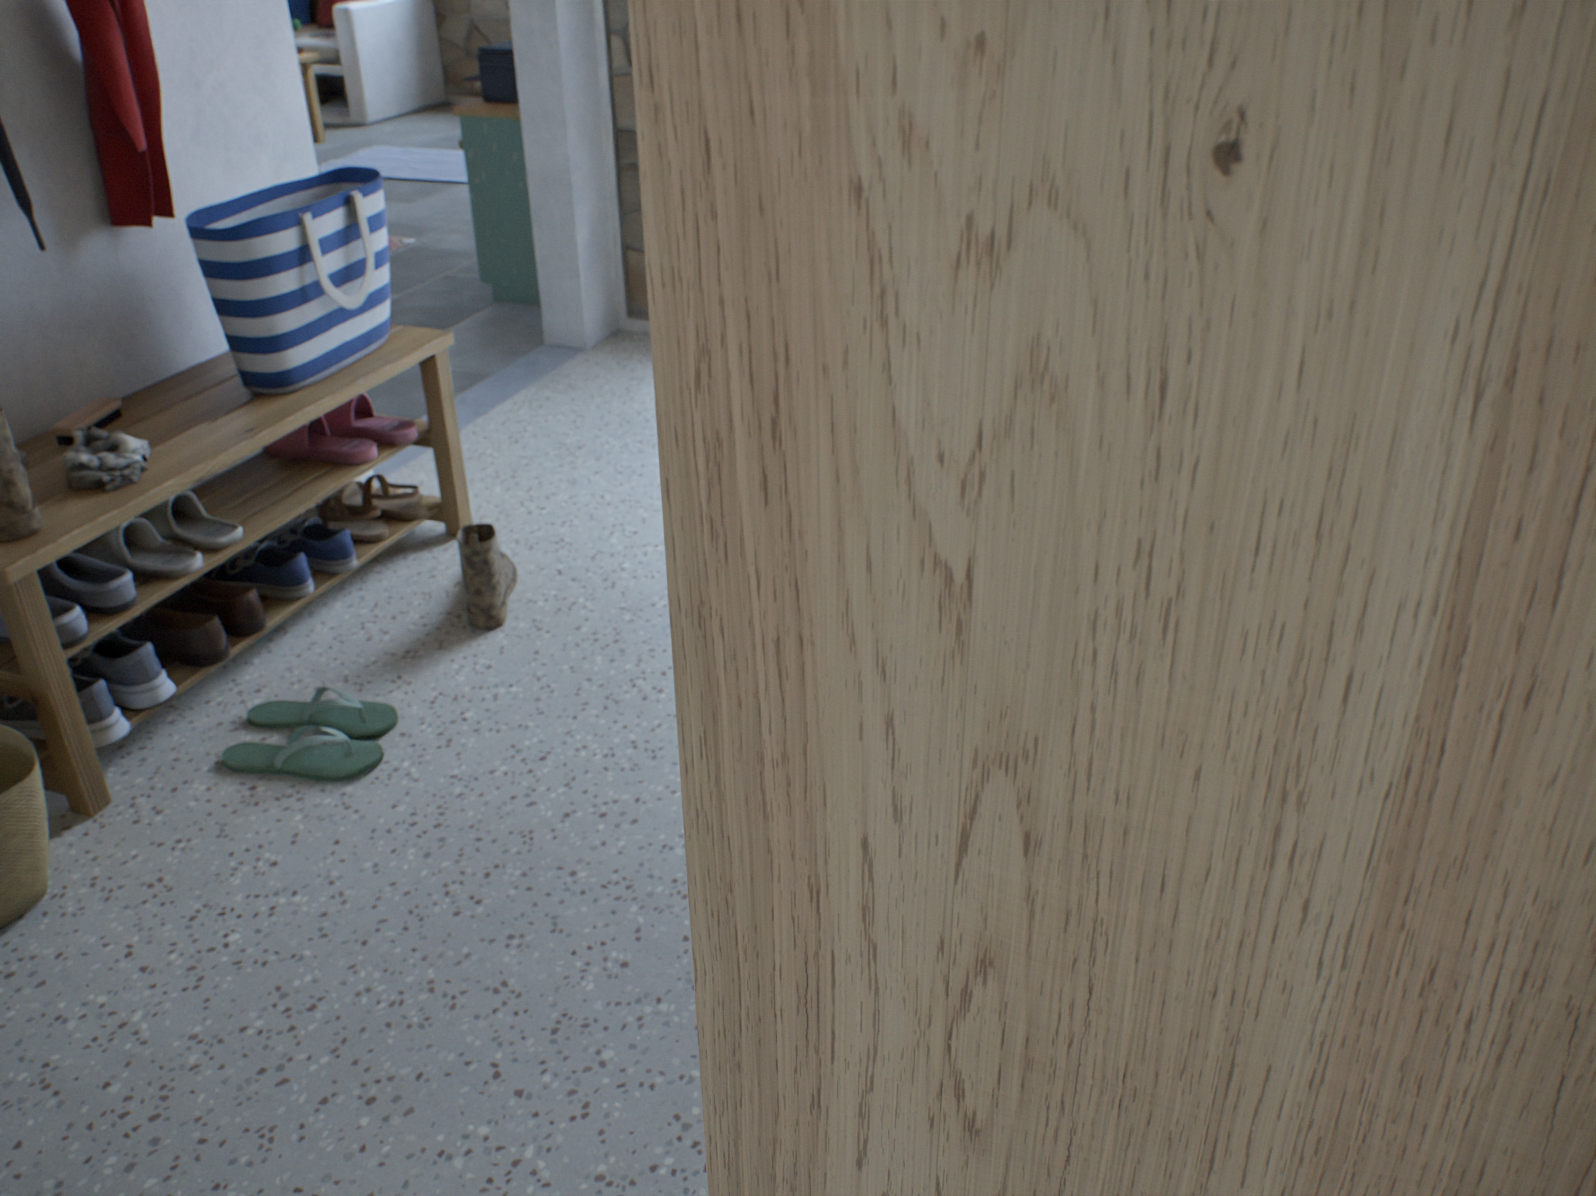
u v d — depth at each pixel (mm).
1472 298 309
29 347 2323
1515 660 345
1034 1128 490
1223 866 406
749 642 433
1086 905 433
